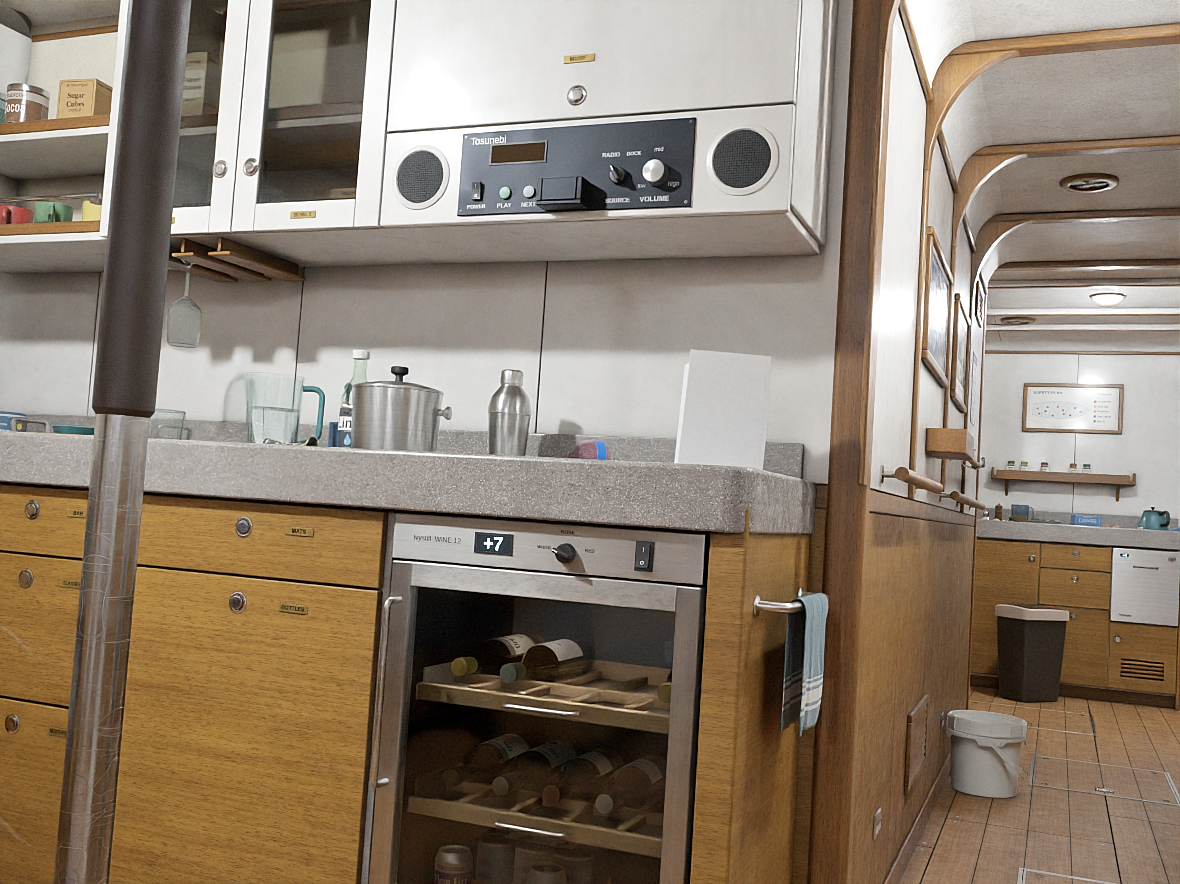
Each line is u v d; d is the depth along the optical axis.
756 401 1.957
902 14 2.329
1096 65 2.871
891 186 2.317
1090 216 4.136
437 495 1.884
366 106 2.209
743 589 1.702
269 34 2.313
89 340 2.849
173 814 2.054
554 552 1.788
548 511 1.807
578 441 2.318
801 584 2.080
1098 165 3.636
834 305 2.162
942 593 3.700
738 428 1.965
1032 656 6.025
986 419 7.111
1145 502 6.743
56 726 2.172
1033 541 6.432
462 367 2.449
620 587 1.772
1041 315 5.992
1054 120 3.268
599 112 2.023
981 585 6.498
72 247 2.564
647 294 2.305
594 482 1.782
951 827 3.389
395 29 2.198
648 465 1.752
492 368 2.422
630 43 2.011
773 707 1.907
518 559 1.841
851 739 2.085
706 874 1.687
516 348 2.405
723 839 1.682
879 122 2.095
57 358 2.884
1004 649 6.125
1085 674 6.262
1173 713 5.974
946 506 3.717
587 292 2.354
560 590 1.809
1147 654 6.157
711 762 1.697
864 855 2.316
